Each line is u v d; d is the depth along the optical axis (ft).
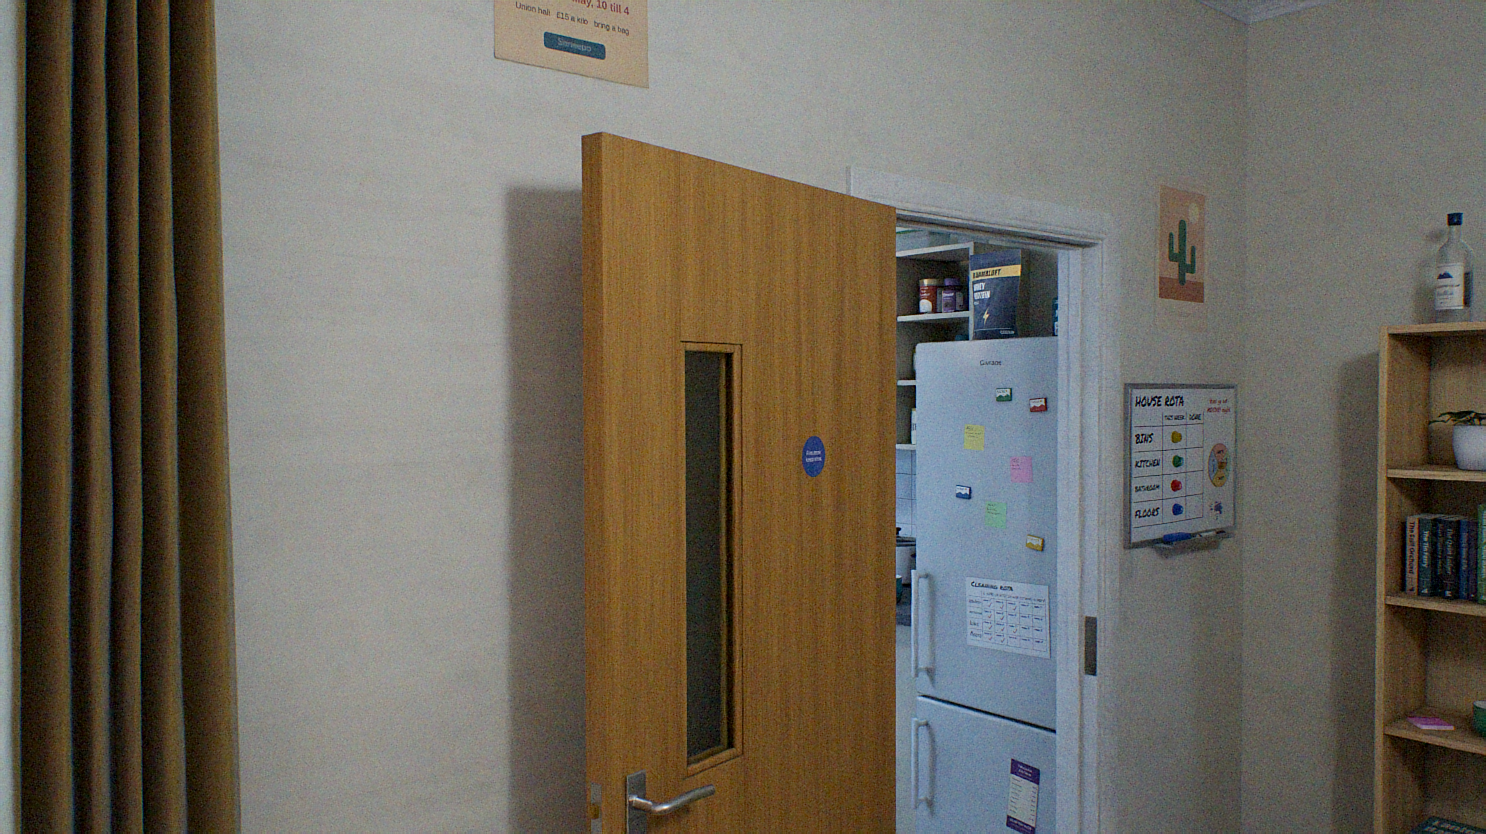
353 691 5.284
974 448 10.977
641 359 5.441
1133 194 9.616
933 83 7.898
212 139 4.415
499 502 5.760
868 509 7.145
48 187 4.167
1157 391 9.851
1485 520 8.657
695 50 6.527
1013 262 11.388
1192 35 10.212
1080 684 9.509
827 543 6.772
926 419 11.451
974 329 11.732
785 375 6.401
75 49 4.316
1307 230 10.491
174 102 4.541
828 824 6.823
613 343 5.286
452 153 5.558
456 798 5.635
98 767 4.288
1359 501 10.183
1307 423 10.527
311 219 5.117
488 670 5.737
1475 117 9.409
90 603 4.316
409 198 5.418
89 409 4.295
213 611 4.564
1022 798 10.614
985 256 11.712
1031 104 8.648
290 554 5.084
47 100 4.156
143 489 4.525
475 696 5.692
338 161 5.192
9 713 4.094
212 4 4.418
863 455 7.088
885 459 7.306
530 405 5.866
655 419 5.527
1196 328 10.342
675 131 6.444
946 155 8.004
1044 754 10.416
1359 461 10.176
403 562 5.432
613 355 5.287
